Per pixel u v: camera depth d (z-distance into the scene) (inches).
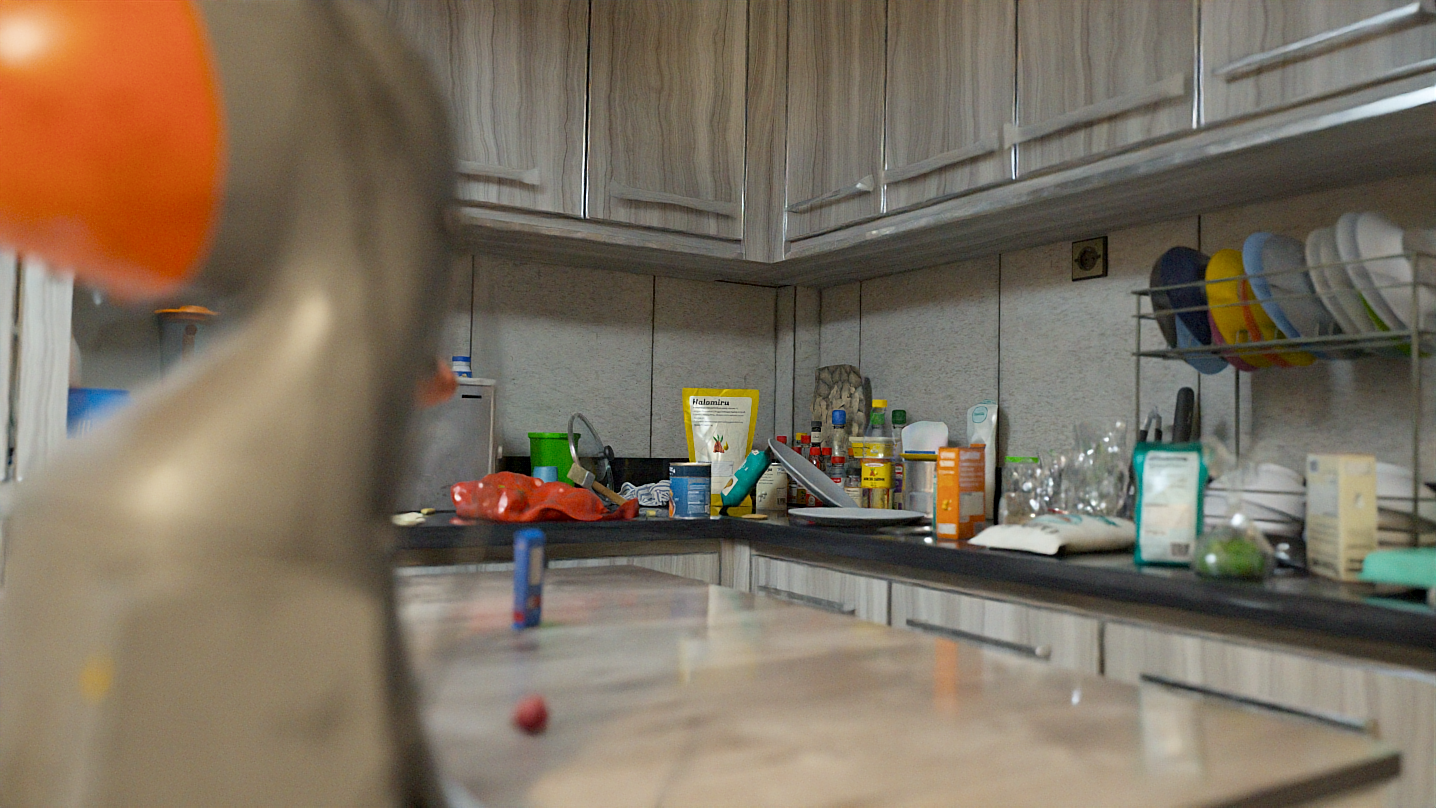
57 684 16.05
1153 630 51.93
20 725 16.08
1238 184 68.04
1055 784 27.09
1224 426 74.71
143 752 14.36
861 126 89.55
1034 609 58.43
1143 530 55.47
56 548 16.52
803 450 114.83
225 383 18.00
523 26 87.78
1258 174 65.53
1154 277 67.86
